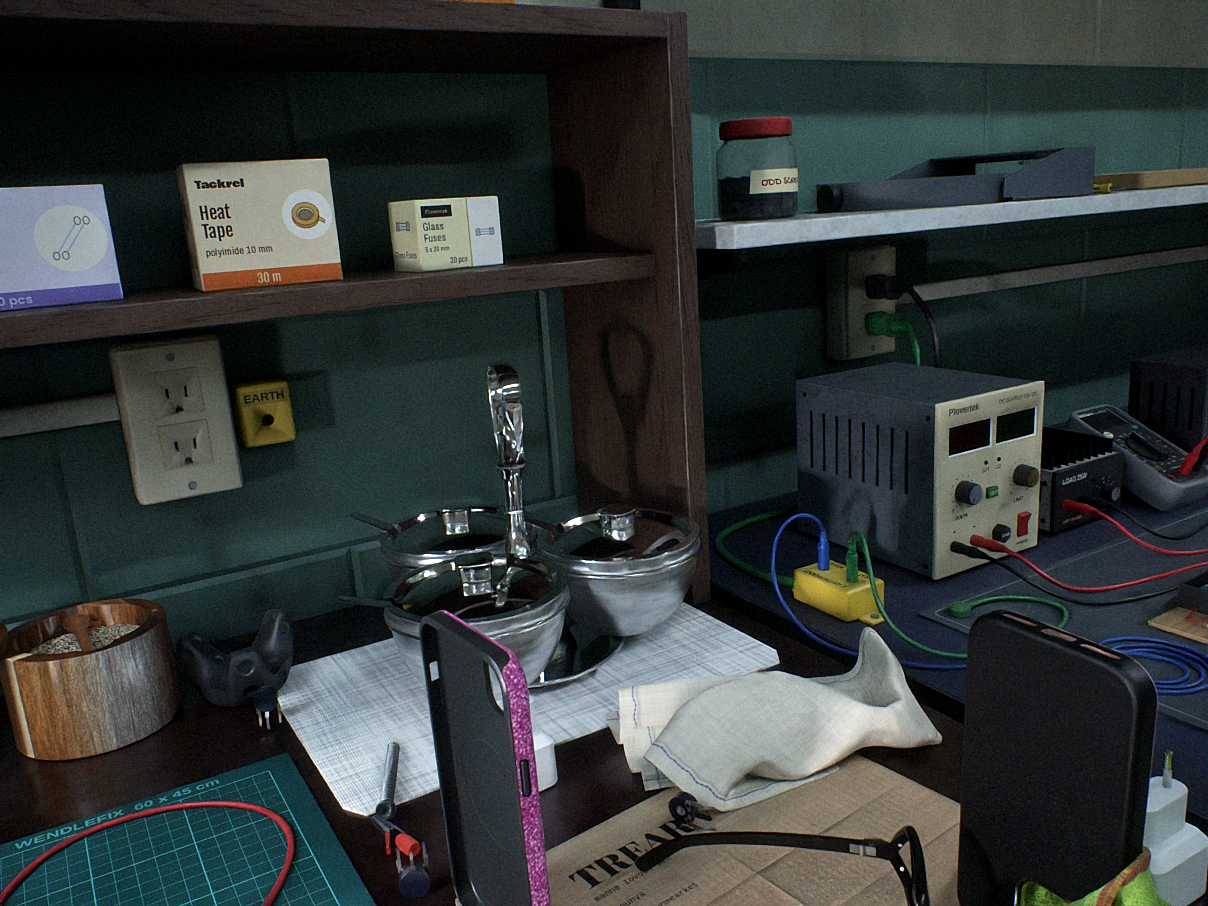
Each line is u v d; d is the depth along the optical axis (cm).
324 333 81.4
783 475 110.5
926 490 81.6
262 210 65.3
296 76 76.7
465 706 43.9
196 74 73.1
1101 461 93.4
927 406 79.9
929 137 112.8
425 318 85.6
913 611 78.1
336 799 57.7
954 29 111.7
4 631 63.9
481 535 75.1
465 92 83.8
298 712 67.7
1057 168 94.7
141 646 65.2
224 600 81.0
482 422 90.2
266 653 72.0
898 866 45.2
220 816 56.2
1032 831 40.6
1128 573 82.3
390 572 75.8
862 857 49.3
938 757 58.1
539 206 89.2
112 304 59.2
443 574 67.0
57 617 69.4
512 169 87.3
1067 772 38.6
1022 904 41.9
